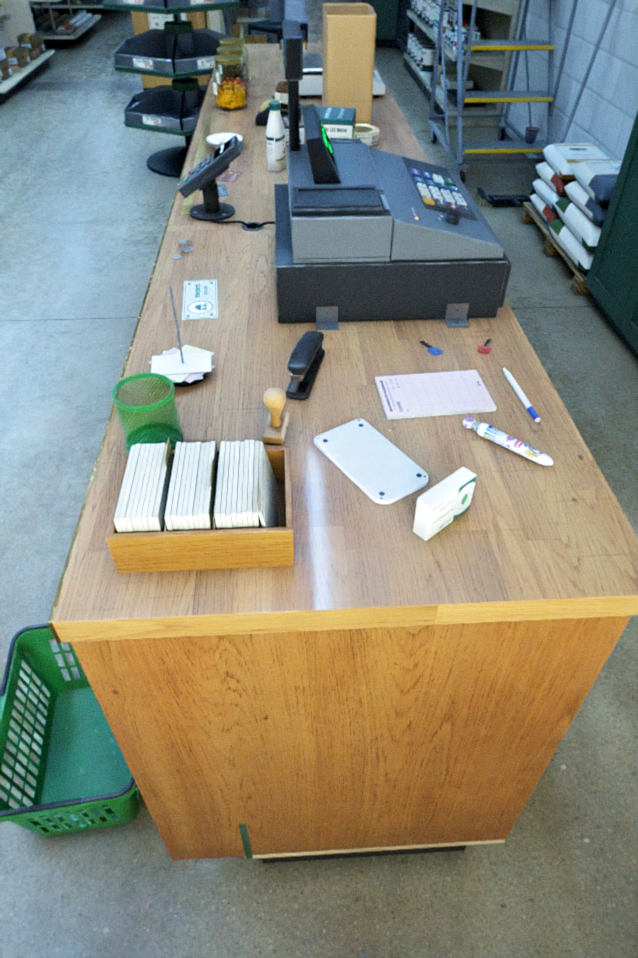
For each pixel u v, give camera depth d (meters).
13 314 3.054
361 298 1.165
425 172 1.310
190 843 1.202
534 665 0.838
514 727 0.956
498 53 5.123
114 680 0.803
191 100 4.345
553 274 3.391
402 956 1.247
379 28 7.697
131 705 0.847
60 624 0.718
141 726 0.887
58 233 3.744
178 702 0.849
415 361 1.102
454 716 0.921
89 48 7.713
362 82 2.057
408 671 0.830
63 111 5.665
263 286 1.300
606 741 1.560
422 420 0.983
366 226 1.085
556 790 1.476
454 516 0.825
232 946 1.258
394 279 1.144
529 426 0.973
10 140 5.042
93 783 1.478
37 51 6.741
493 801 1.149
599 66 3.679
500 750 1.007
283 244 1.180
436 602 0.736
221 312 1.222
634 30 3.309
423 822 1.199
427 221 1.112
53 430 2.420
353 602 0.736
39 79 6.540
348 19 1.944
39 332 2.936
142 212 3.983
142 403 1.010
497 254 1.132
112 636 0.739
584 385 2.652
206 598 0.739
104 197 4.165
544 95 4.144
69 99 5.967
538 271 3.416
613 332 2.962
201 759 0.967
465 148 4.142
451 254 1.127
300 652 0.785
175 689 0.826
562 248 3.382
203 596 0.741
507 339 1.156
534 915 1.298
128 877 1.343
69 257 3.511
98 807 1.296
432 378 1.052
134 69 4.006
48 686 1.599
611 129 3.573
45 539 2.024
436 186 1.277
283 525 0.814
